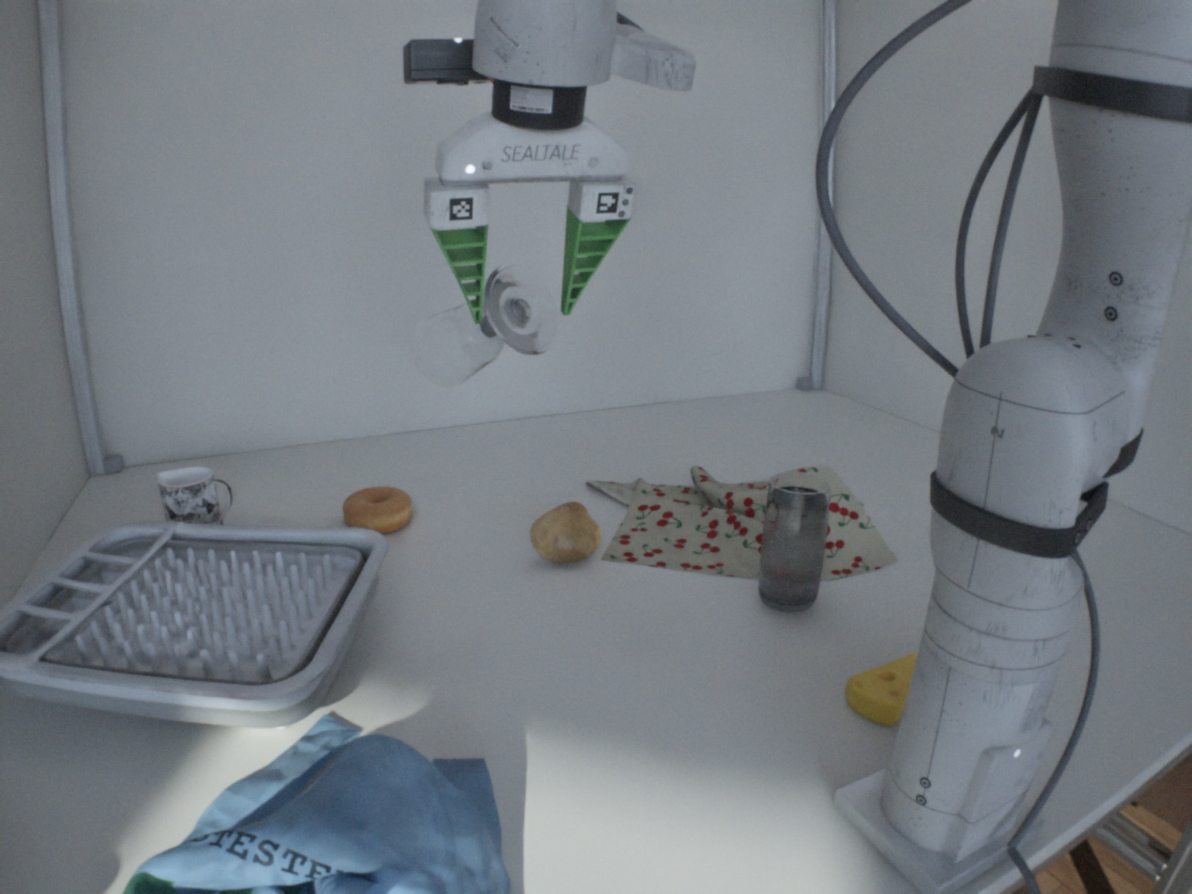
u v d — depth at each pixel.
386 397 1.332
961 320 0.446
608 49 0.353
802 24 1.422
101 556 0.694
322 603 0.697
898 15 1.258
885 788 0.462
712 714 0.600
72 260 1.022
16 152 0.826
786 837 0.464
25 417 0.849
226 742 0.545
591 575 0.840
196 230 1.117
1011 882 0.414
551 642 0.708
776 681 0.641
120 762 0.504
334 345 1.268
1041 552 0.335
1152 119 0.261
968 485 0.369
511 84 0.360
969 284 1.242
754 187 1.495
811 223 1.575
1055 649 0.364
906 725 0.435
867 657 0.670
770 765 0.537
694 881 0.432
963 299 0.444
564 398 1.471
